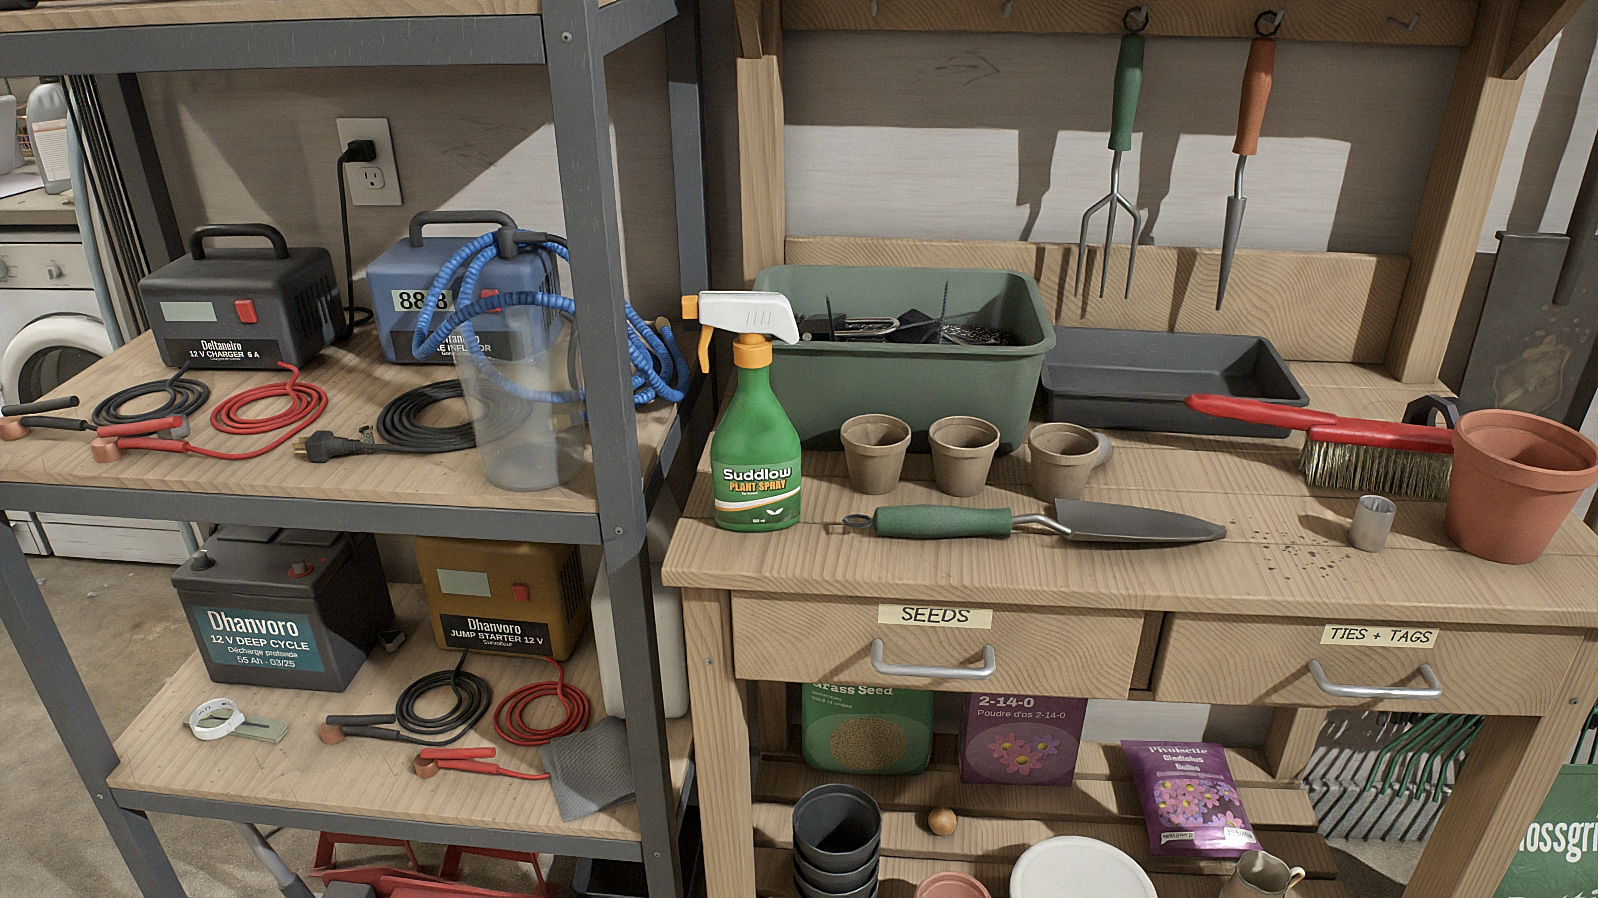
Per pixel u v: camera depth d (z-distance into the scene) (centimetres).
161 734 130.0
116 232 130.5
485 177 129.2
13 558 108.2
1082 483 96.1
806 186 125.9
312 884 162.7
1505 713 89.3
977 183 123.7
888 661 92.8
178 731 130.5
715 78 120.6
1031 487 100.0
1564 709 89.5
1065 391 107.5
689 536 92.9
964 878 129.2
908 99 119.6
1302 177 119.4
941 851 143.2
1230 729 162.1
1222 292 118.1
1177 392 117.6
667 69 114.5
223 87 126.4
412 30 75.1
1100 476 101.7
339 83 124.9
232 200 133.8
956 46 116.2
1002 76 117.3
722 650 95.0
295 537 136.8
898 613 89.9
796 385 102.0
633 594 99.2
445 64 76.2
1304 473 101.9
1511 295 117.9
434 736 130.4
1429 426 98.0
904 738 150.6
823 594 88.3
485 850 161.6
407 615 152.3
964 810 150.3
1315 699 90.4
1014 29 110.1
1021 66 116.6
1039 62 116.2
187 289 114.6
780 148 117.3
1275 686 90.1
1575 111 112.3
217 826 172.7
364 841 163.6
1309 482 99.8
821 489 99.9
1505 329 120.0
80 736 118.9
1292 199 120.8
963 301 118.3
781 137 117.8
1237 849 138.3
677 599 124.4
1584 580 85.3
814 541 92.1
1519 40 99.1
